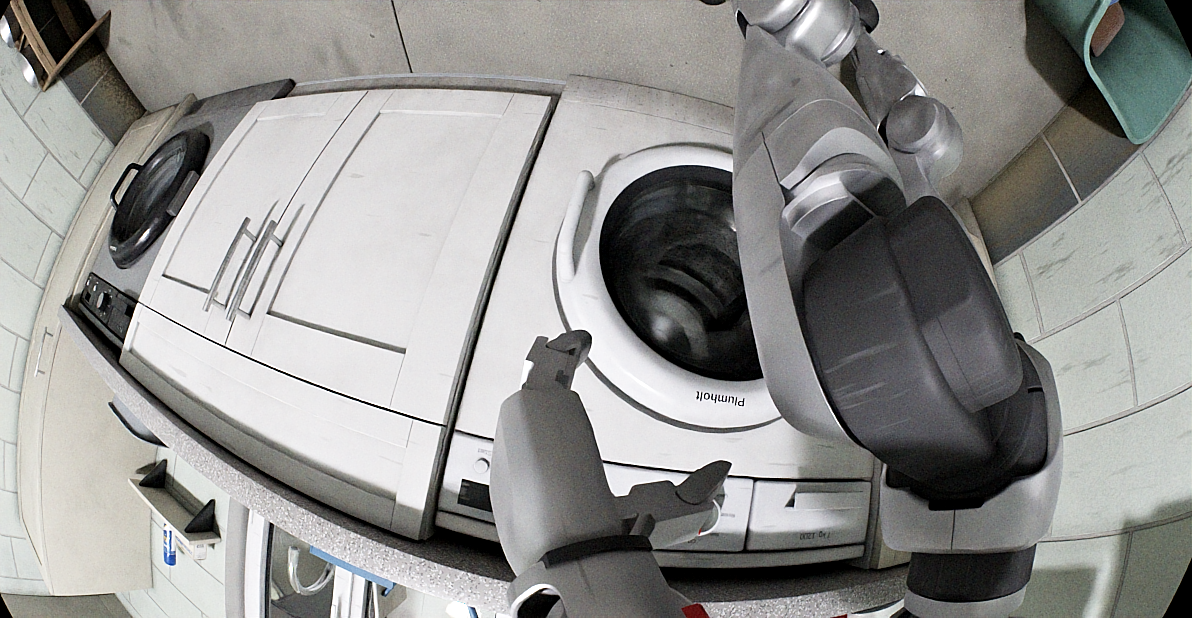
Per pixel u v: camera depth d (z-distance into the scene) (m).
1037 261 0.427
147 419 0.292
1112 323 0.200
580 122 0.627
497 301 0.486
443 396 0.405
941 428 0.088
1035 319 0.428
